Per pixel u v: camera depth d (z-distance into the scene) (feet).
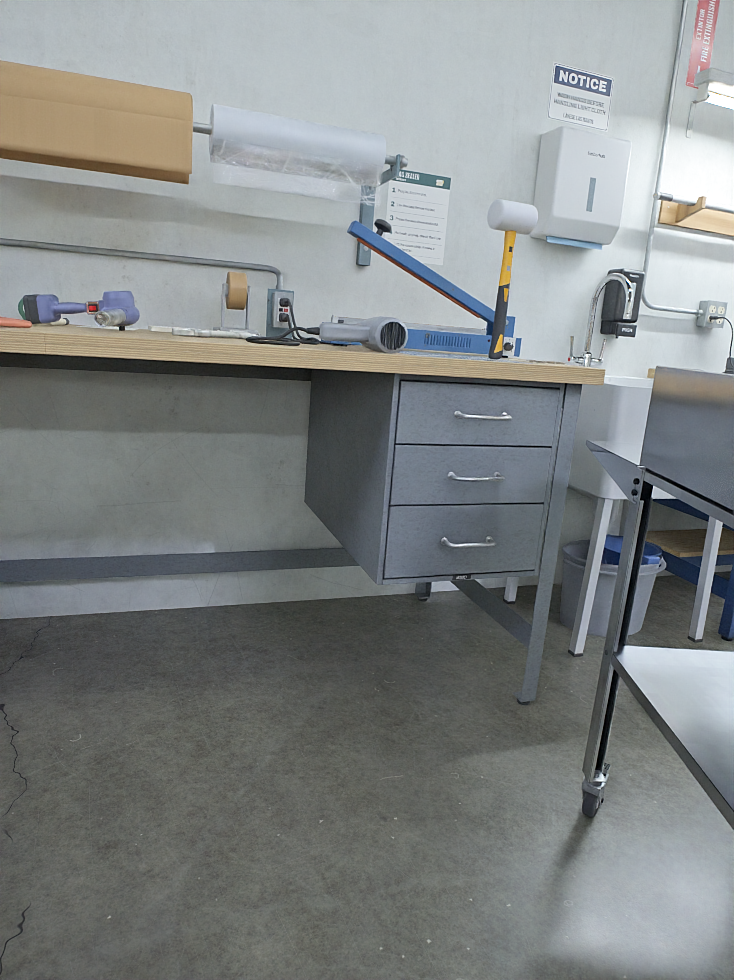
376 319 4.649
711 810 4.579
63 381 6.241
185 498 6.892
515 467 5.113
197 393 6.679
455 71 6.758
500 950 3.395
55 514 6.501
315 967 3.226
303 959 3.263
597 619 7.214
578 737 5.346
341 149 5.639
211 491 6.966
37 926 3.311
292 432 7.105
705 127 7.899
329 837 4.084
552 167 7.008
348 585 7.771
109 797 4.265
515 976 3.256
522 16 6.848
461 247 7.237
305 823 4.185
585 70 7.213
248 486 7.086
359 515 5.355
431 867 3.910
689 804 4.627
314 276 6.787
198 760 4.705
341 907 3.585
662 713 3.414
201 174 6.208
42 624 6.526
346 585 7.762
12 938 3.233
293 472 7.216
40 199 5.822
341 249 6.812
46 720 5.010
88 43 5.657
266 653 6.325
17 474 6.299
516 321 7.676
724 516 2.947
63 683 5.528
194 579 7.133
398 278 7.086
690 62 7.616
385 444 4.786
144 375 6.470
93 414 6.399
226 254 6.454
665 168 7.849
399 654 6.515
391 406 4.671
